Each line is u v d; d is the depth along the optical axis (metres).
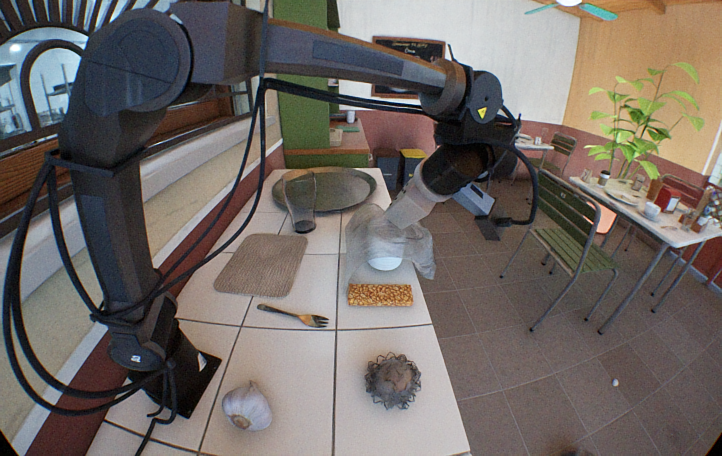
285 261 0.486
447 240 1.905
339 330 0.352
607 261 0.951
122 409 0.180
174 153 0.412
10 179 0.178
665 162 1.442
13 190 0.183
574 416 0.637
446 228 2.068
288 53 0.136
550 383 0.803
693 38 0.925
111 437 0.145
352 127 1.726
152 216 0.338
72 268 0.110
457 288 1.428
